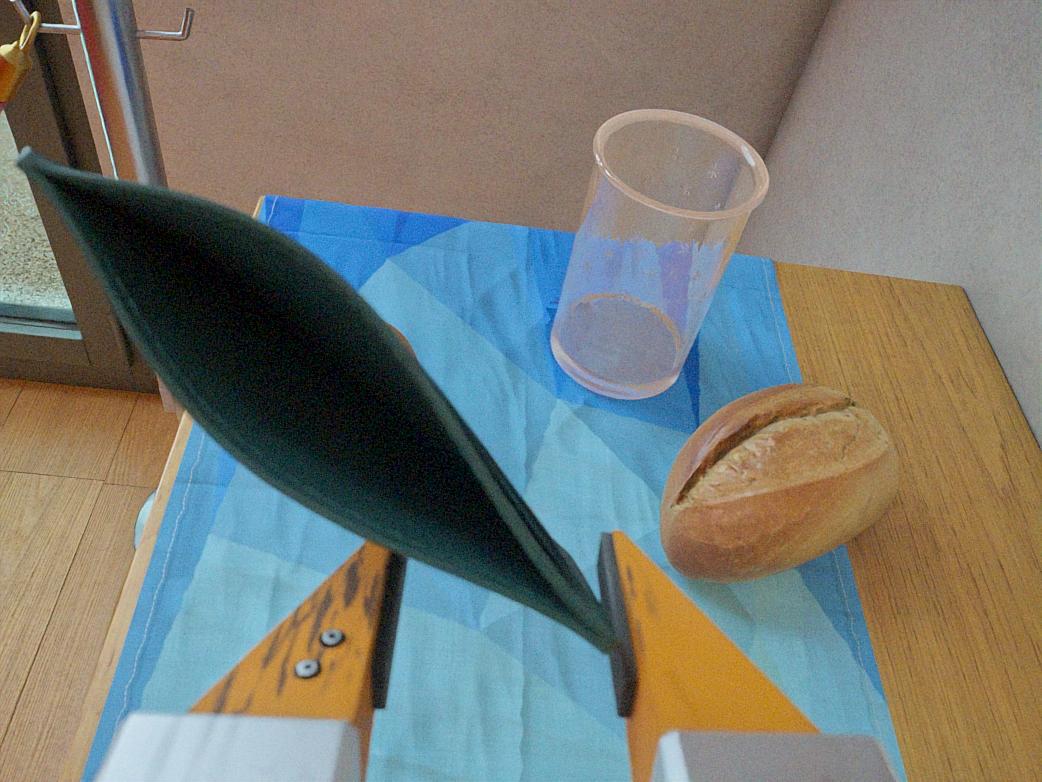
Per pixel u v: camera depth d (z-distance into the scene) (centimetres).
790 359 57.7
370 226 59.9
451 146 112.1
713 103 106.6
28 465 144.6
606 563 13.4
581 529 46.4
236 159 114.1
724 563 41.9
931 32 74.8
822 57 97.6
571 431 50.8
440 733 38.2
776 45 100.6
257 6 98.0
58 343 144.3
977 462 54.2
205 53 102.5
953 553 49.1
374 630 11.4
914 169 75.5
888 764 9.2
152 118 82.5
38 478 143.3
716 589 45.2
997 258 62.7
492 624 42.0
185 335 12.1
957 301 64.9
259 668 10.4
